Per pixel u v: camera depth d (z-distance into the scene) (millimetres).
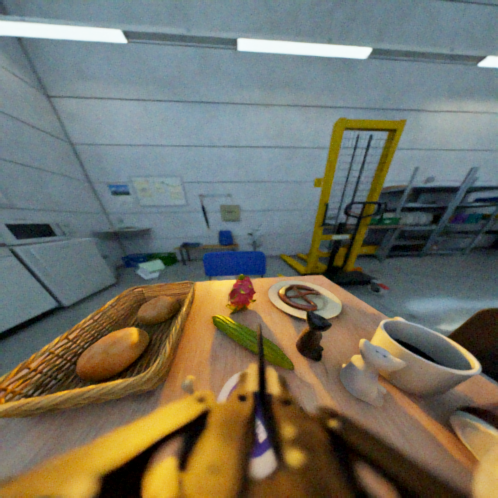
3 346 872
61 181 1709
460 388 177
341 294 404
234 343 251
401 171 2347
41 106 1577
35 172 1490
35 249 1064
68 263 1263
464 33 1689
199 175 2128
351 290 1445
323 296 380
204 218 2426
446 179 2472
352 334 264
